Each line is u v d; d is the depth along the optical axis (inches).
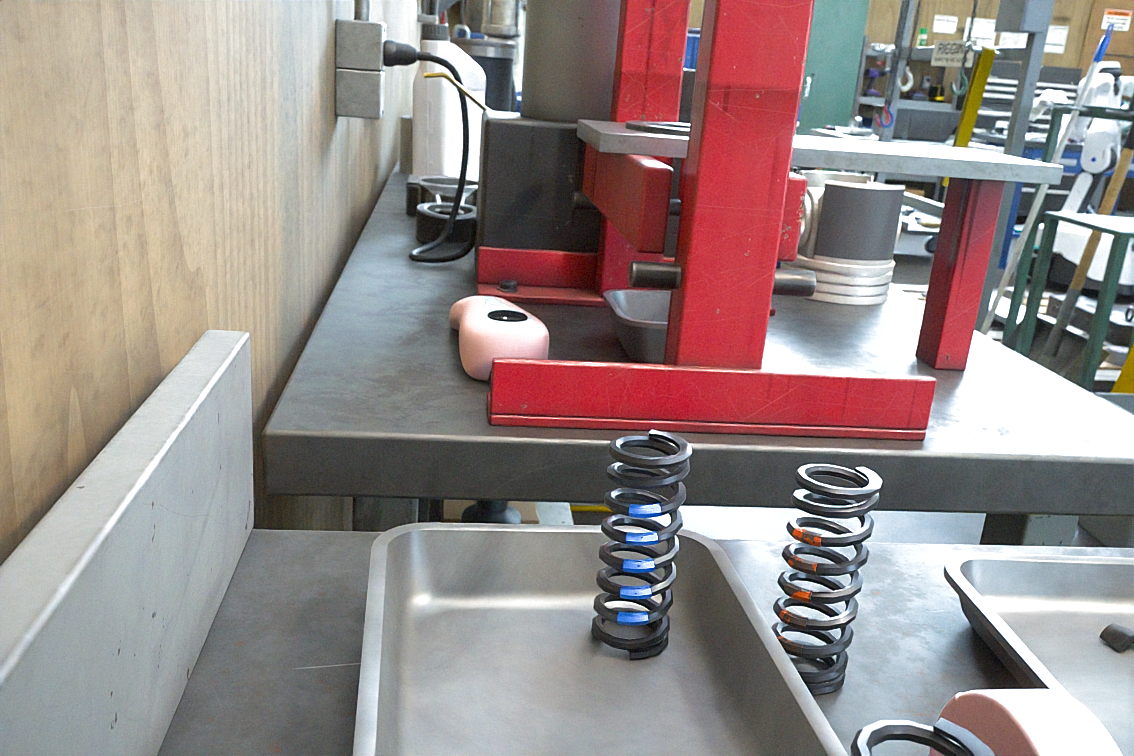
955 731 9.25
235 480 17.30
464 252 44.09
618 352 32.98
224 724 13.77
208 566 15.49
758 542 20.43
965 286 33.16
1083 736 10.62
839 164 29.40
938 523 107.90
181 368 15.83
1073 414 30.46
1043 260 116.01
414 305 36.79
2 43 11.19
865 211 41.69
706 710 14.74
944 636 17.49
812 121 321.83
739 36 23.49
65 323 13.41
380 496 24.98
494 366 25.06
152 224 17.19
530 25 39.01
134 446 12.78
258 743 13.45
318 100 37.95
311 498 40.91
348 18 47.42
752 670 14.47
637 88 36.52
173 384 15.10
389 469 24.76
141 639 12.05
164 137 17.69
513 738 13.79
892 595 18.75
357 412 25.73
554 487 25.40
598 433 25.67
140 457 12.47
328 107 41.13
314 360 29.58
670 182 25.87
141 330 16.81
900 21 175.88
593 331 35.28
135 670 11.85
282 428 24.28
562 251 39.76
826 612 16.16
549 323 35.86
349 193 51.43
